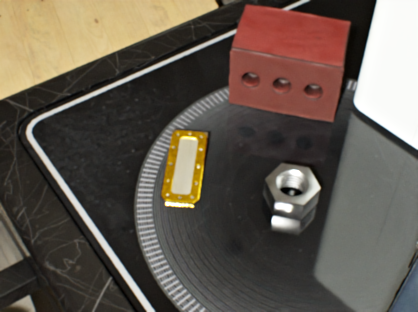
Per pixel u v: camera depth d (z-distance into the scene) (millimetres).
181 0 1826
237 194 447
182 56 532
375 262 416
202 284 404
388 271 412
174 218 434
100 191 447
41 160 463
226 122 488
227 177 456
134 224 431
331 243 424
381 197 448
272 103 489
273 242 424
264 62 463
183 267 412
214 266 412
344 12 570
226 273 409
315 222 434
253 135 481
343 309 395
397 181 456
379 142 478
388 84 457
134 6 1807
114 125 485
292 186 451
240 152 470
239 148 473
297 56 458
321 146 475
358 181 456
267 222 434
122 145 473
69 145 472
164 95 505
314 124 488
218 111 495
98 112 493
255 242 424
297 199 425
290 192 449
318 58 457
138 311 393
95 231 427
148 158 466
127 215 435
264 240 425
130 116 491
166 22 1766
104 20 1768
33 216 432
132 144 474
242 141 477
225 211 438
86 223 431
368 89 474
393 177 458
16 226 433
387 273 411
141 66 526
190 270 410
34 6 1800
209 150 471
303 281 407
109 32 1738
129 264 412
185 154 462
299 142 477
